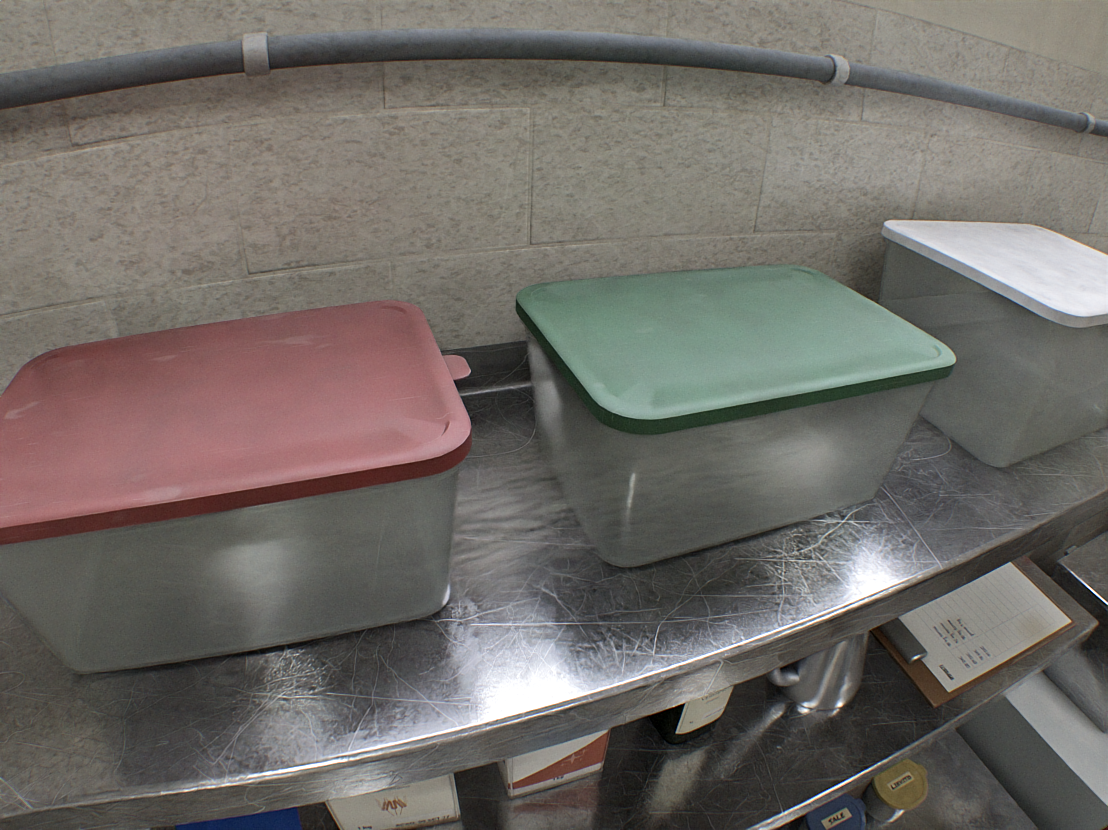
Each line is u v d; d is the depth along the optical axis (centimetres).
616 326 36.3
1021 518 39.3
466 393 51.0
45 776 21.9
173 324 40.5
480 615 32.4
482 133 41.2
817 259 56.7
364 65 36.4
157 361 31.3
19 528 20.2
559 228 46.8
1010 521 39.0
